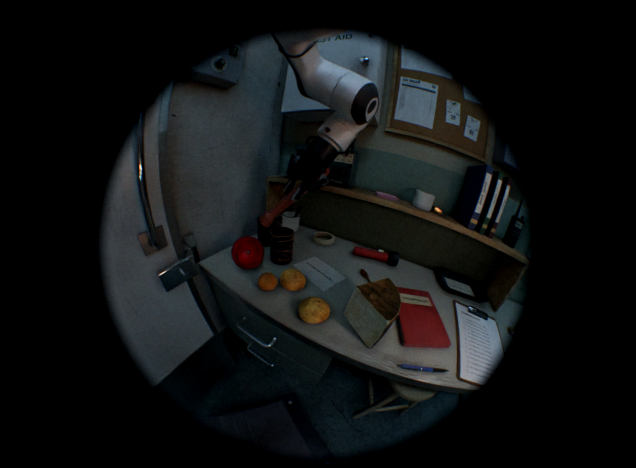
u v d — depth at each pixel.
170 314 0.353
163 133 0.207
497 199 0.295
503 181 0.260
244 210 0.655
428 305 0.387
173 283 0.337
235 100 0.385
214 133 0.389
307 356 0.349
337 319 0.349
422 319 0.343
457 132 0.350
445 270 0.556
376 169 0.565
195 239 0.474
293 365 0.428
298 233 0.738
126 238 0.207
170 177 0.324
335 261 0.570
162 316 0.325
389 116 0.441
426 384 0.206
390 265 0.587
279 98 0.543
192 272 0.393
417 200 0.446
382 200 0.453
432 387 0.203
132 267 0.231
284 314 0.343
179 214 0.392
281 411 0.252
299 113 0.487
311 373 0.397
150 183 0.230
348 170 0.504
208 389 0.543
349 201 0.670
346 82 0.193
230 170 0.513
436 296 0.444
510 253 0.285
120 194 0.169
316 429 0.496
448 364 0.229
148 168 0.212
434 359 0.248
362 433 0.469
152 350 0.282
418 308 0.379
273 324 0.342
